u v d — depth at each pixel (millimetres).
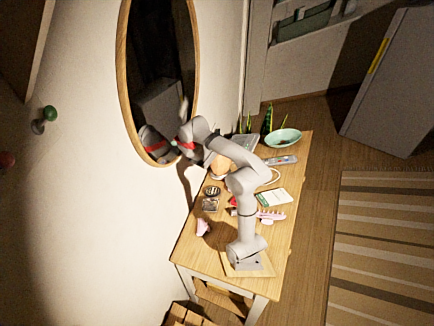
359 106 1355
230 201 897
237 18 981
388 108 1219
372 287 1012
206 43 755
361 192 1271
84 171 412
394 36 1074
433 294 906
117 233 553
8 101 260
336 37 1570
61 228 396
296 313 1099
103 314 582
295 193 791
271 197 815
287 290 1176
